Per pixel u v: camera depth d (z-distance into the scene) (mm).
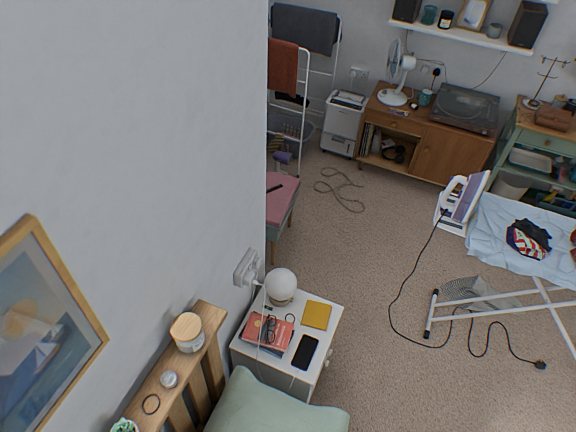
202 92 949
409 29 2906
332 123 3296
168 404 1066
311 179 3335
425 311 2571
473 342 2442
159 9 722
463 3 2572
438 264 2817
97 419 986
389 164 3269
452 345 2425
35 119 563
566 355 2405
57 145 613
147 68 745
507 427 2127
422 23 2657
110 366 964
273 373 1798
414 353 2384
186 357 1152
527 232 1808
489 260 1800
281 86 2804
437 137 2891
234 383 1590
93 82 638
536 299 2657
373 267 2780
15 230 576
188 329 1107
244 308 1916
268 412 1477
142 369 1128
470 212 1853
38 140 579
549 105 2779
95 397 946
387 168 3251
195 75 898
